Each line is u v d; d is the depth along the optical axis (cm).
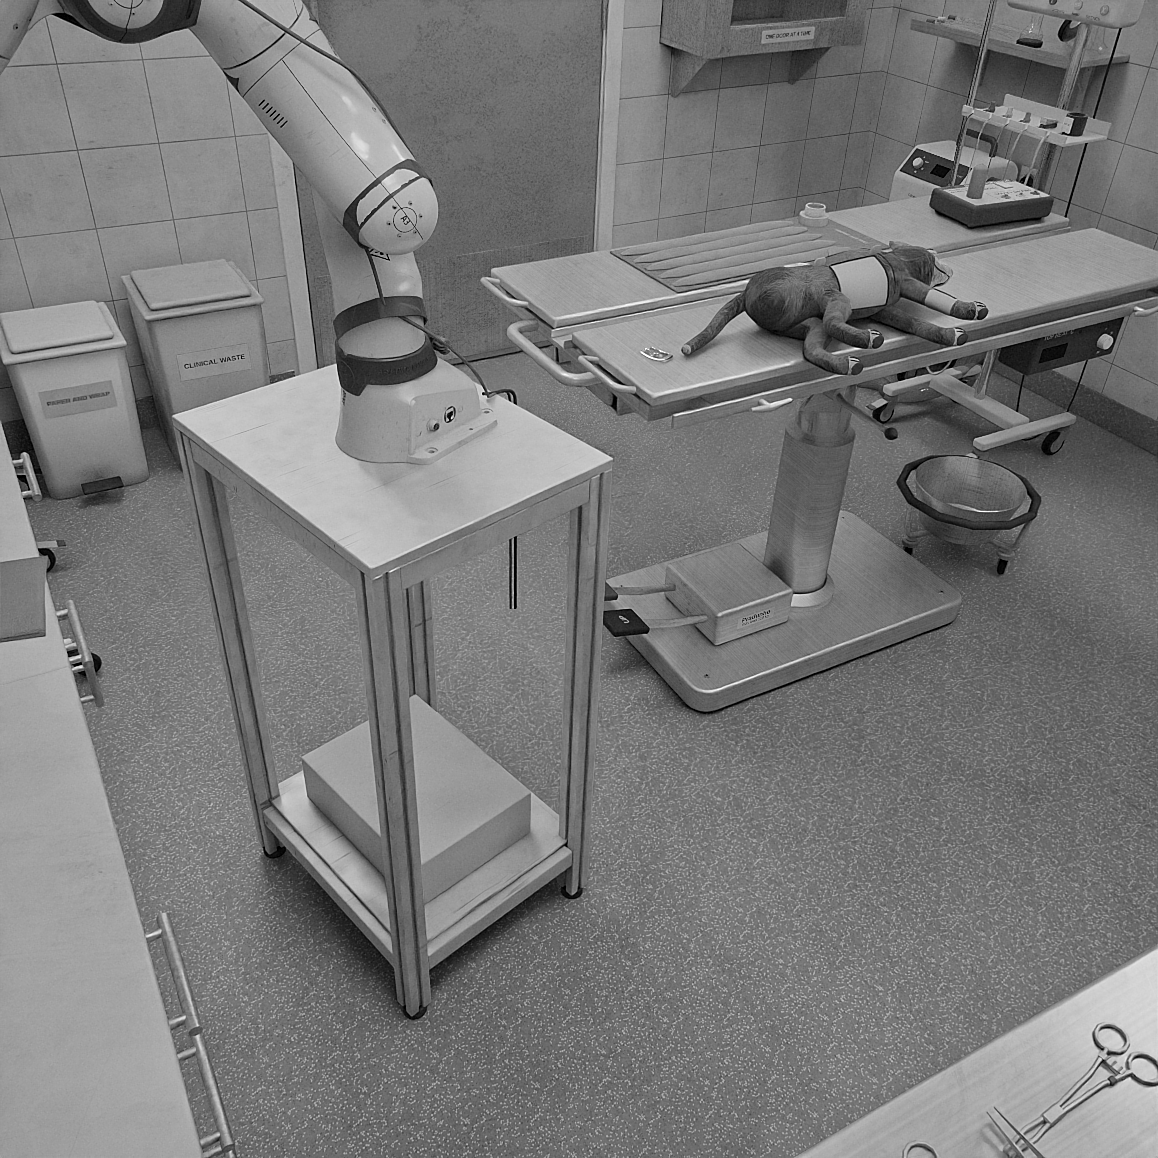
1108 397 347.2
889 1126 77.5
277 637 255.3
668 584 252.8
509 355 382.7
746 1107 168.9
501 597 270.3
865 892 202.0
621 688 244.7
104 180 291.9
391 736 141.0
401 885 157.9
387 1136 163.7
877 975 188.1
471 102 328.9
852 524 288.2
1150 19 306.9
